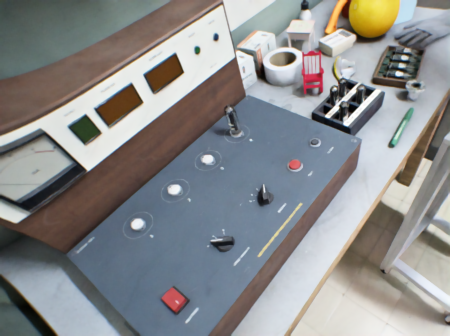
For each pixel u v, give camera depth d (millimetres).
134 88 453
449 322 1141
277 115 627
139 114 485
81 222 492
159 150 556
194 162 576
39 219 436
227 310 408
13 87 409
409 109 695
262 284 479
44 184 410
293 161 543
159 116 521
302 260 527
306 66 863
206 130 631
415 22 901
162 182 556
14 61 515
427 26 874
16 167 383
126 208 531
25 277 572
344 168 554
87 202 484
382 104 724
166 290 435
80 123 415
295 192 508
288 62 857
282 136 590
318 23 1000
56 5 525
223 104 637
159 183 555
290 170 534
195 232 485
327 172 525
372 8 803
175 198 531
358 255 1359
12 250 611
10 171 381
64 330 505
